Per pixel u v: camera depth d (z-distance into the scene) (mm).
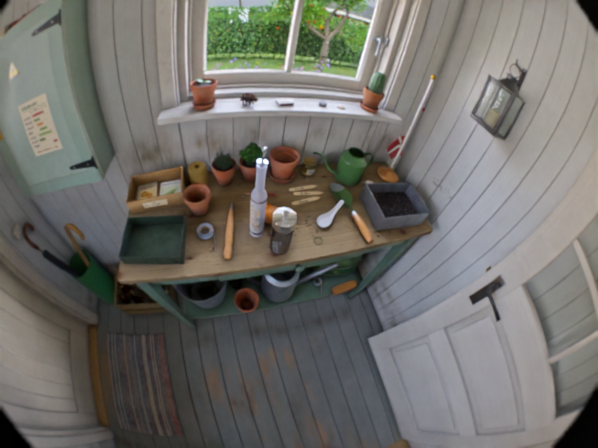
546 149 367
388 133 971
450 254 857
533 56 288
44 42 175
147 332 1120
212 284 1219
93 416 538
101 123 540
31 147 350
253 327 1301
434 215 945
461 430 439
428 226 855
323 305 1463
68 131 403
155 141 704
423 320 848
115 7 298
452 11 490
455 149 776
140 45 433
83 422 414
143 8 346
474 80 587
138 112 596
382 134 968
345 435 867
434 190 931
